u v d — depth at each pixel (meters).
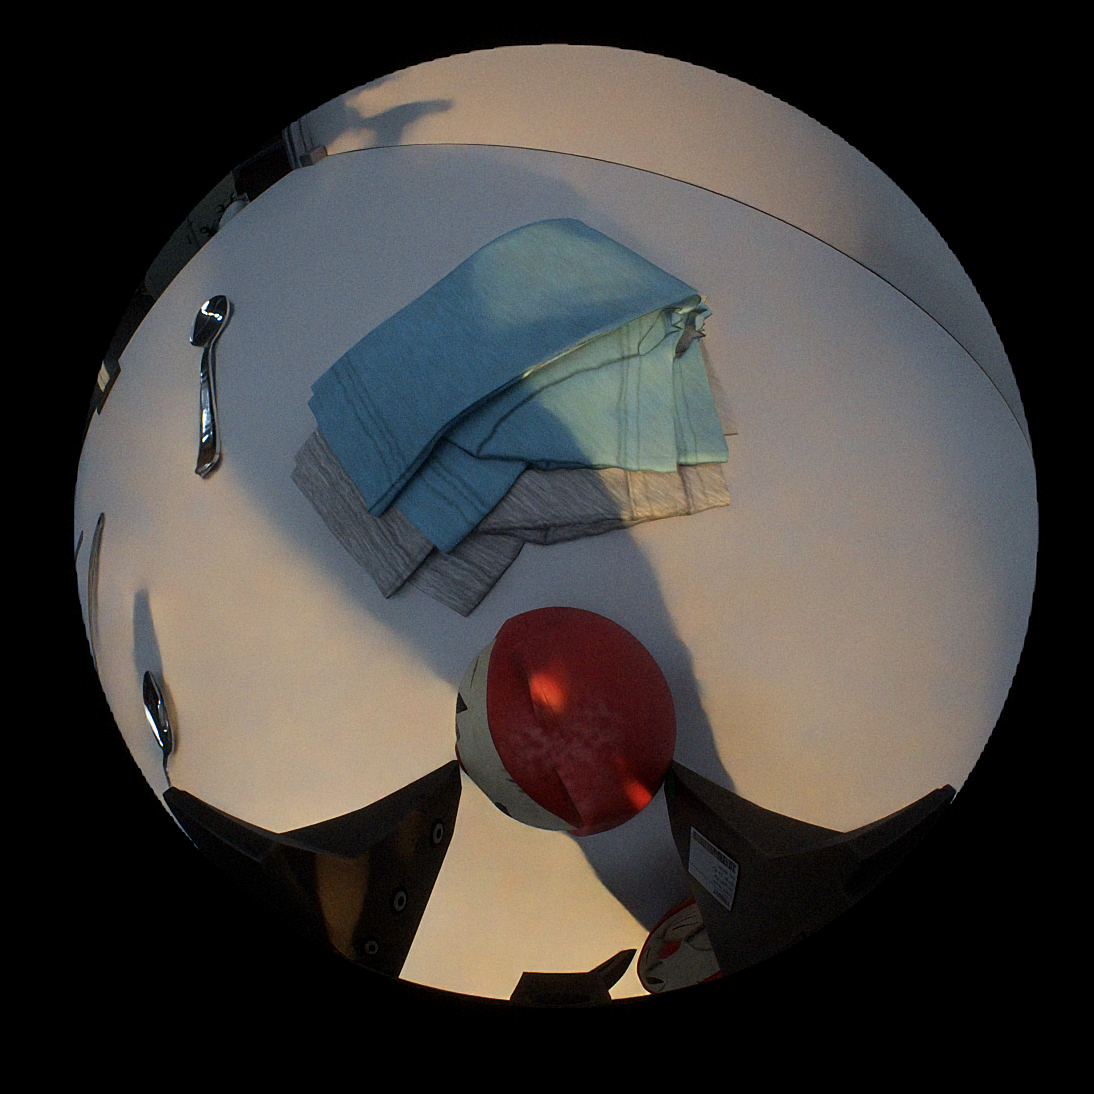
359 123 0.297
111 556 0.184
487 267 0.185
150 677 0.149
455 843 0.138
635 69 0.168
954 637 0.151
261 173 0.566
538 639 0.098
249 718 0.154
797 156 0.187
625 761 0.089
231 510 0.188
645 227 0.244
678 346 0.191
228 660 0.163
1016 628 0.142
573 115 0.246
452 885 0.131
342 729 0.154
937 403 0.196
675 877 0.130
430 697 0.158
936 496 0.176
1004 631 0.145
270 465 0.195
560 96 0.227
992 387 0.205
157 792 0.127
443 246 0.244
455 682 0.160
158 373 0.236
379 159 0.321
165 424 0.214
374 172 0.307
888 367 0.204
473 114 0.271
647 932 0.120
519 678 0.096
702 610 0.165
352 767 0.148
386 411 0.167
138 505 0.195
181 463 0.201
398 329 0.176
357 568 0.176
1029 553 0.157
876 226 0.197
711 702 0.153
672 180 0.271
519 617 0.119
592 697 0.093
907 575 0.164
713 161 0.237
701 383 0.186
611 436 0.170
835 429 0.190
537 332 0.170
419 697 0.158
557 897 0.129
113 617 0.169
